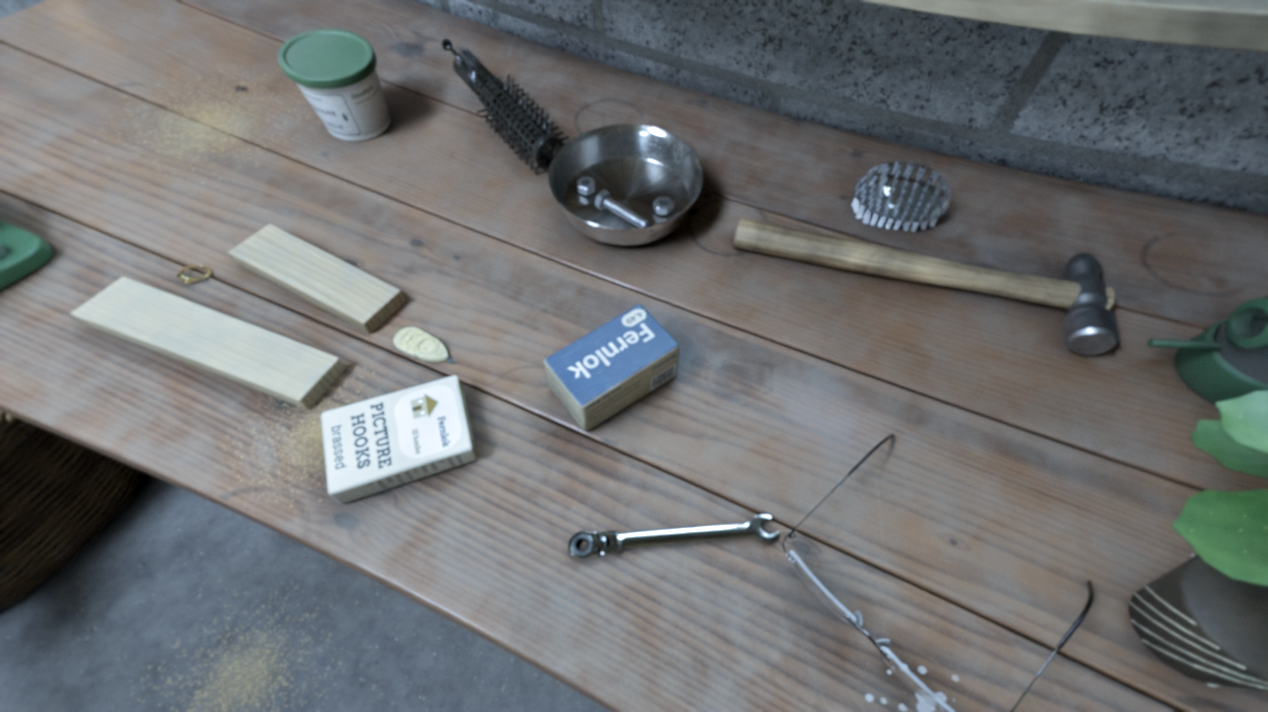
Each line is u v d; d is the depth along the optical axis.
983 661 0.392
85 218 0.594
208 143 0.656
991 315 0.540
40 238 0.564
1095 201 0.614
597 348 0.466
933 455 0.467
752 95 0.705
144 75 0.711
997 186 0.629
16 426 1.111
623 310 0.544
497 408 0.487
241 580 1.287
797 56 0.653
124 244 0.578
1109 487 0.455
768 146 0.669
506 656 1.201
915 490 0.451
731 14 0.651
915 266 0.543
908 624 0.402
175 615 1.256
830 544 0.430
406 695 1.170
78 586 1.291
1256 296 0.548
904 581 0.417
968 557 0.426
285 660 1.207
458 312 0.541
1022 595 0.413
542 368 0.509
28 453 1.148
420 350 0.510
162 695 1.185
